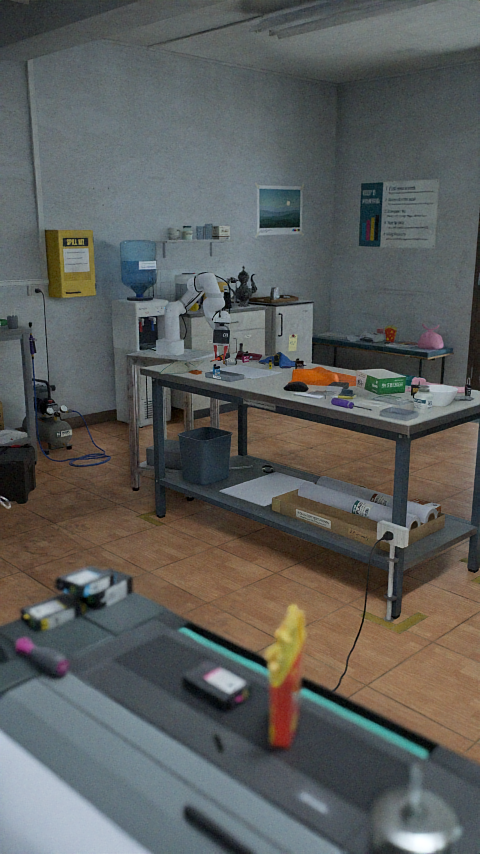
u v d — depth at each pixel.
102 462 4.955
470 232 6.426
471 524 3.357
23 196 5.206
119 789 0.898
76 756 0.953
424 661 2.709
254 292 6.257
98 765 0.932
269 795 0.874
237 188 6.514
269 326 6.424
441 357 6.836
